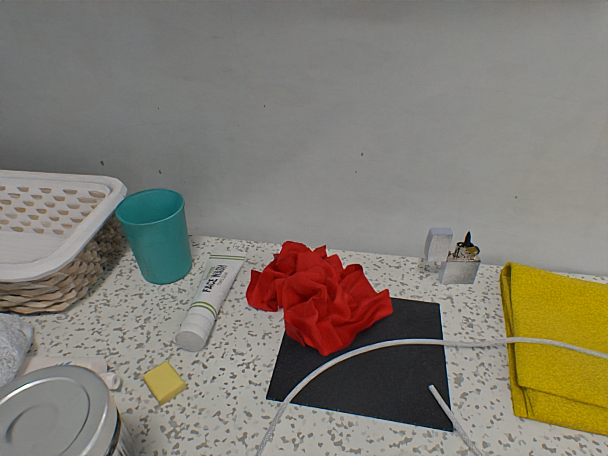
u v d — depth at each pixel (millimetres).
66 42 439
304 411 347
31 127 511
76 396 227
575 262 498
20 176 502
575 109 397
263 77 426
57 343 404
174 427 336
